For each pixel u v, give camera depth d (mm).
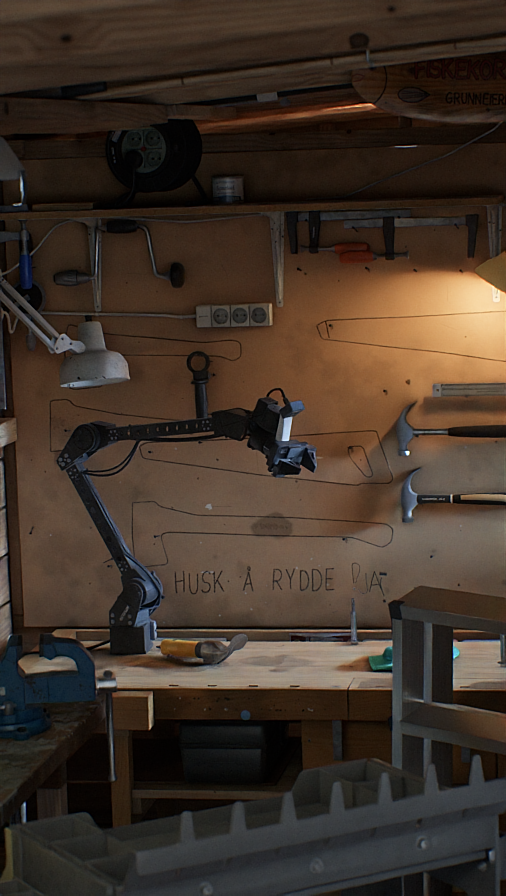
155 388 5895
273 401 5441
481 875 3548
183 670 5465
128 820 5368
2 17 2077
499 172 5673
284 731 5613
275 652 5623
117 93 4025
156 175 5618
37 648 5766
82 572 5992
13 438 5469
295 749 5652
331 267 5776
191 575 5943
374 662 5443
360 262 5692
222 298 5834
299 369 5823
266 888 3300
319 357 5811
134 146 5626
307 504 5865
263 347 5832
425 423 5786
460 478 5788
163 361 5882
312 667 5448
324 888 3377
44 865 3372
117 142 5638
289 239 5753
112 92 4024
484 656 5498
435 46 3920
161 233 5840
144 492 5936
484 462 5773
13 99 3618
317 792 3755
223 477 5894
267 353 5832
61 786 4208
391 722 4533
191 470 5906
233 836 3188
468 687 5203
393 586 5854
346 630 5846
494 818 3488
